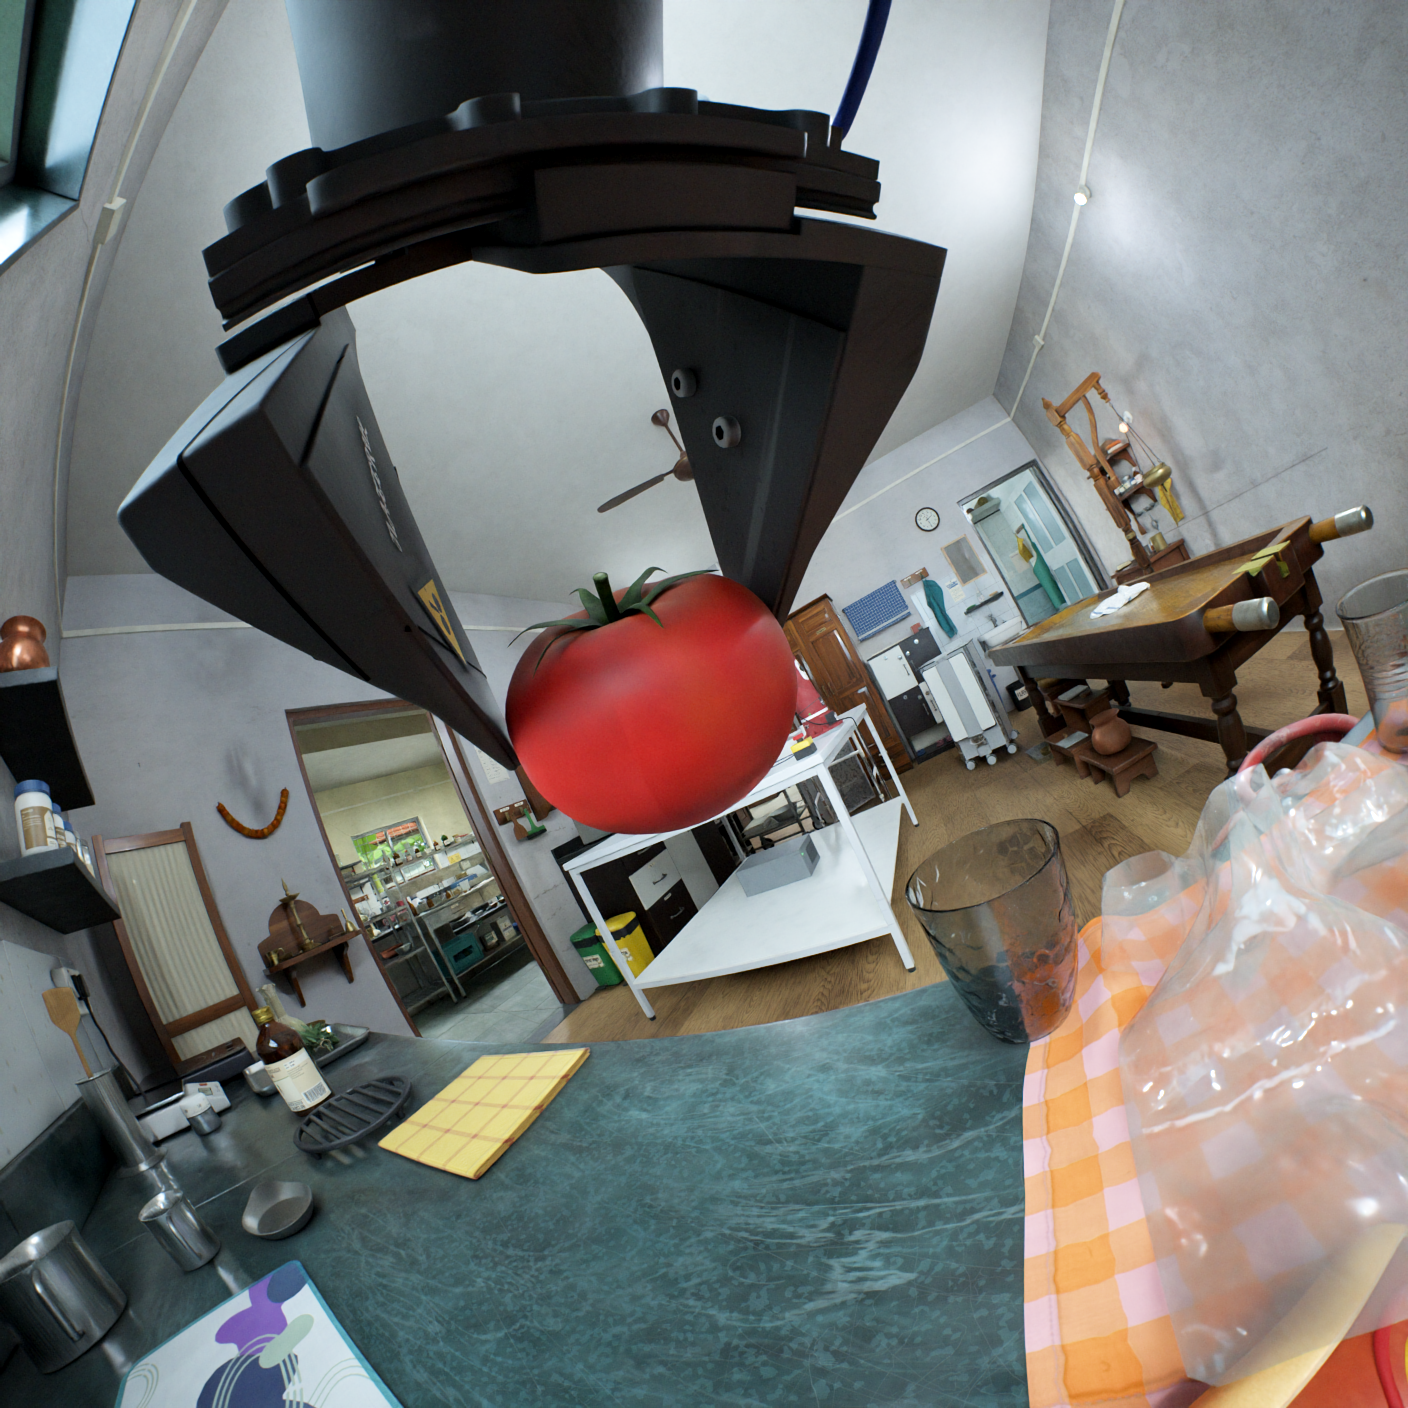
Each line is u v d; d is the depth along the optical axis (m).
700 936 2.231
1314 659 0.571
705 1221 0.157
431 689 0.064
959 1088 0.175
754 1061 0.289
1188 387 1.273
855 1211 0.132
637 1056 0.361
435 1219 0.182
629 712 0.067
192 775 1.339
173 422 0.886
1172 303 0.962
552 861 2.944
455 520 2.561
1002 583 4.058
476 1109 0.328
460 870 4.699
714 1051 0.324
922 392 3.373
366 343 1.238
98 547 0.941
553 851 2.968
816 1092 0.229
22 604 0.353
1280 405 0.666
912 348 0.056
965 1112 0.158
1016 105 0.594
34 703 0.288
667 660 0.068
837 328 0.051
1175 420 1.557
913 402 3.500
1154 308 1.117
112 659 1.081
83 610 0.944
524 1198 0.203
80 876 0.320
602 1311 0.103
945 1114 0.164
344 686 2.212
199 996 0.884
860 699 4.408
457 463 2.145
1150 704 2.094
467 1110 0.329
